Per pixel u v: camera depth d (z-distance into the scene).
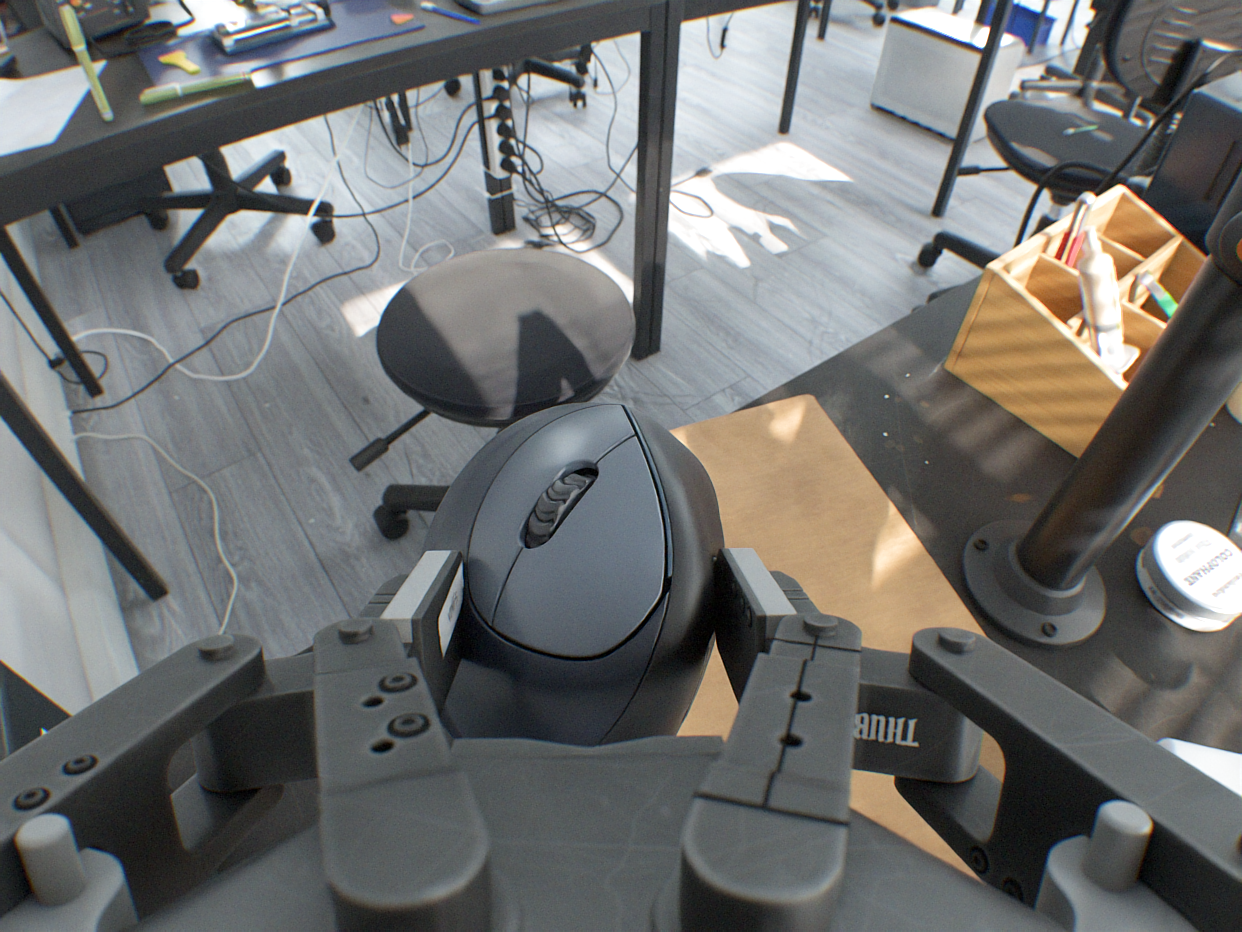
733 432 0.452
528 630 0.128
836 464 0.436
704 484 0.163
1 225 0.737
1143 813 0.064
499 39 0.970
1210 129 0.467
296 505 1.352
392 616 0.113
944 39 2.269
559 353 0.873
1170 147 0.497
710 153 2.280
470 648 0.142
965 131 1.850
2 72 0.905
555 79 2.471
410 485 1.246
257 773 0.098
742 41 2.980
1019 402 0.460
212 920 0.054
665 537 0.146
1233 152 0.464
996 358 0.459
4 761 0.070
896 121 2.482
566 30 1.020
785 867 0.050
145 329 1.698
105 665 1.019
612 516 0.136
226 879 0.058
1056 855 0.069
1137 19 1.005
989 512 0.416
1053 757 0.076
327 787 0.062
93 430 1.477
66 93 0.849
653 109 1.205
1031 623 0.359
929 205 2.097
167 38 0.959
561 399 0.838
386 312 0.933
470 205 2.059
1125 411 0.284
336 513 1.341
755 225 2.000
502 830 0.066
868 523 0.408
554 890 0.059
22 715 0.188
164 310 1.746
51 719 0.205
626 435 0.150
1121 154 1.350
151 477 1.393
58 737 0.075
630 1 1.045
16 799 0.064
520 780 0.073
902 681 0.101
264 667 0.101
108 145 0.759
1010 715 0.083
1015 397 0.461
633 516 0.135
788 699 0.078
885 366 0.498
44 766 0.070
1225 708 0.335
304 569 1.260
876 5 3.133
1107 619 0.369
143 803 0.077
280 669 0.104
